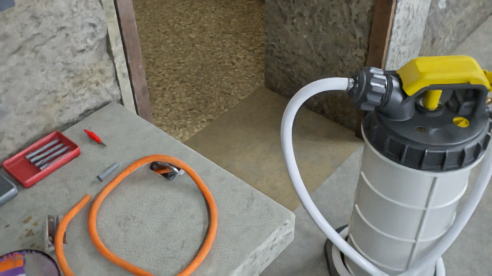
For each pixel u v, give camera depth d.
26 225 0.740
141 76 1.040
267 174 1.911
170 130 2.095
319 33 1.926
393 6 1.652
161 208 0.759
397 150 1.149
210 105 2.205
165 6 2.818
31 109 0.836
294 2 1.927
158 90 2.285
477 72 1.102
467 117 1.172
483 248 1.667
